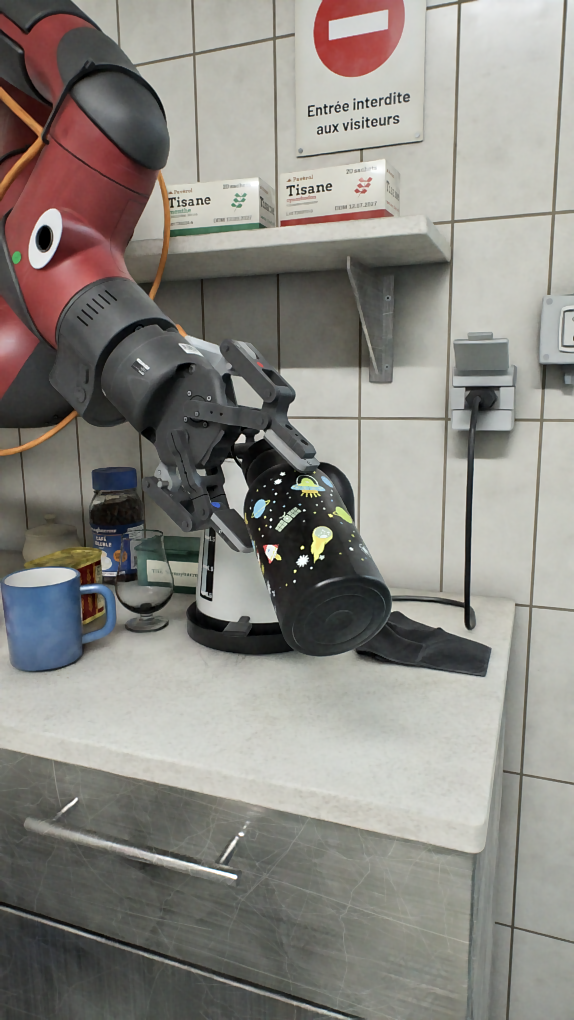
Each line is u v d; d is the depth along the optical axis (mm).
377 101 867
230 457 744
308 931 551
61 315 510
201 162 965
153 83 969
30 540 1028
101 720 602
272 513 429
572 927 976
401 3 837
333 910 539
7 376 662
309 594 375
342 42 869
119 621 848
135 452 1090
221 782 527
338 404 959
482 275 863
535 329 853
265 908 562
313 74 888
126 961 629
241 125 936
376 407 941
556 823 957
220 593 754
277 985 572
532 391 867
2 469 1191
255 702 633
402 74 851
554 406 861
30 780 631
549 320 802
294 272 937
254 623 745
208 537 764
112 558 988
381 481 957
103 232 529
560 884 971
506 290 856
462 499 922
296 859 543
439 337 895
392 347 915
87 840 559
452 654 720
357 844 521
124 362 485
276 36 899
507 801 977
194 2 928
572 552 885
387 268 902
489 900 746
